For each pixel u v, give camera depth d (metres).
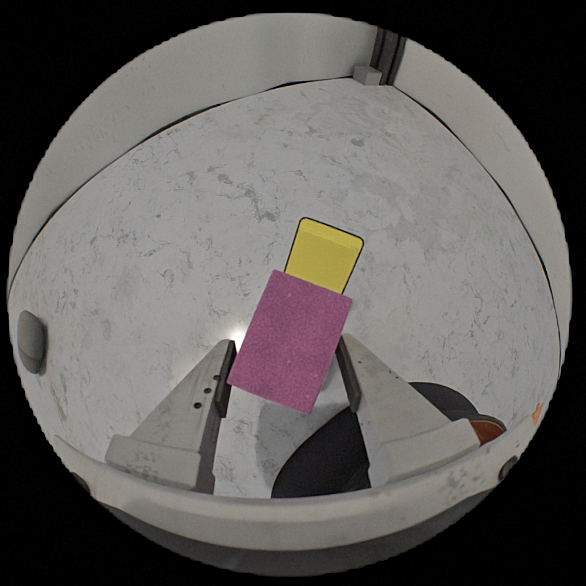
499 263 0.234
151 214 0.236
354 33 0.203
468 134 0.268
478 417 0.124
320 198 0.243
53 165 0.168
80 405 0.179
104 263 0.221
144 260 0.222
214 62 0.208
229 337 0.206
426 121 0.298
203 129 0.272
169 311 0.210
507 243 0.243
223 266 0.222
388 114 0.293
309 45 0.230
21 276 0.214
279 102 0.289
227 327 0.208
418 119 0.297
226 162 0.254
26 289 0.209
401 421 0.054
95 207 0.240
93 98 0.126
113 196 0.244
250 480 0.174
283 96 0.295
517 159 0.196
